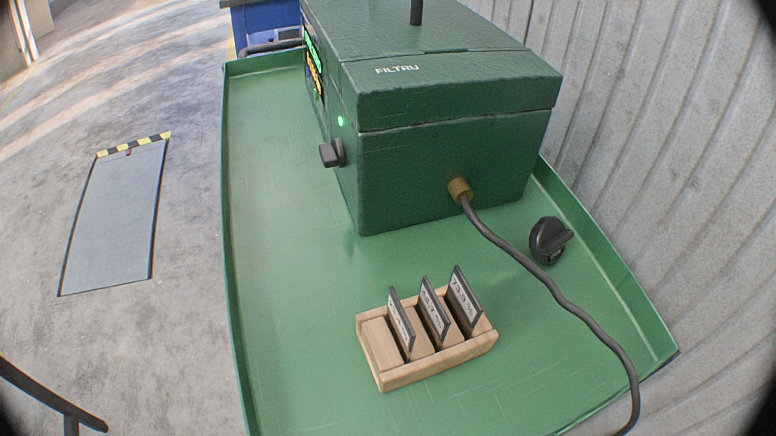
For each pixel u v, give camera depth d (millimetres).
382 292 422
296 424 315
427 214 479
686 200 408
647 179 477
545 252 417
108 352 1077
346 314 401
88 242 1411
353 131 374
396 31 434
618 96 497
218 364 1116
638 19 407
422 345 338
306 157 575
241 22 1093
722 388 336
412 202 454
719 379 345
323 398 336
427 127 379
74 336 1090
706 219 376
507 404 332
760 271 287
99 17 4287
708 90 331
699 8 299
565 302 359
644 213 495
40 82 2770
